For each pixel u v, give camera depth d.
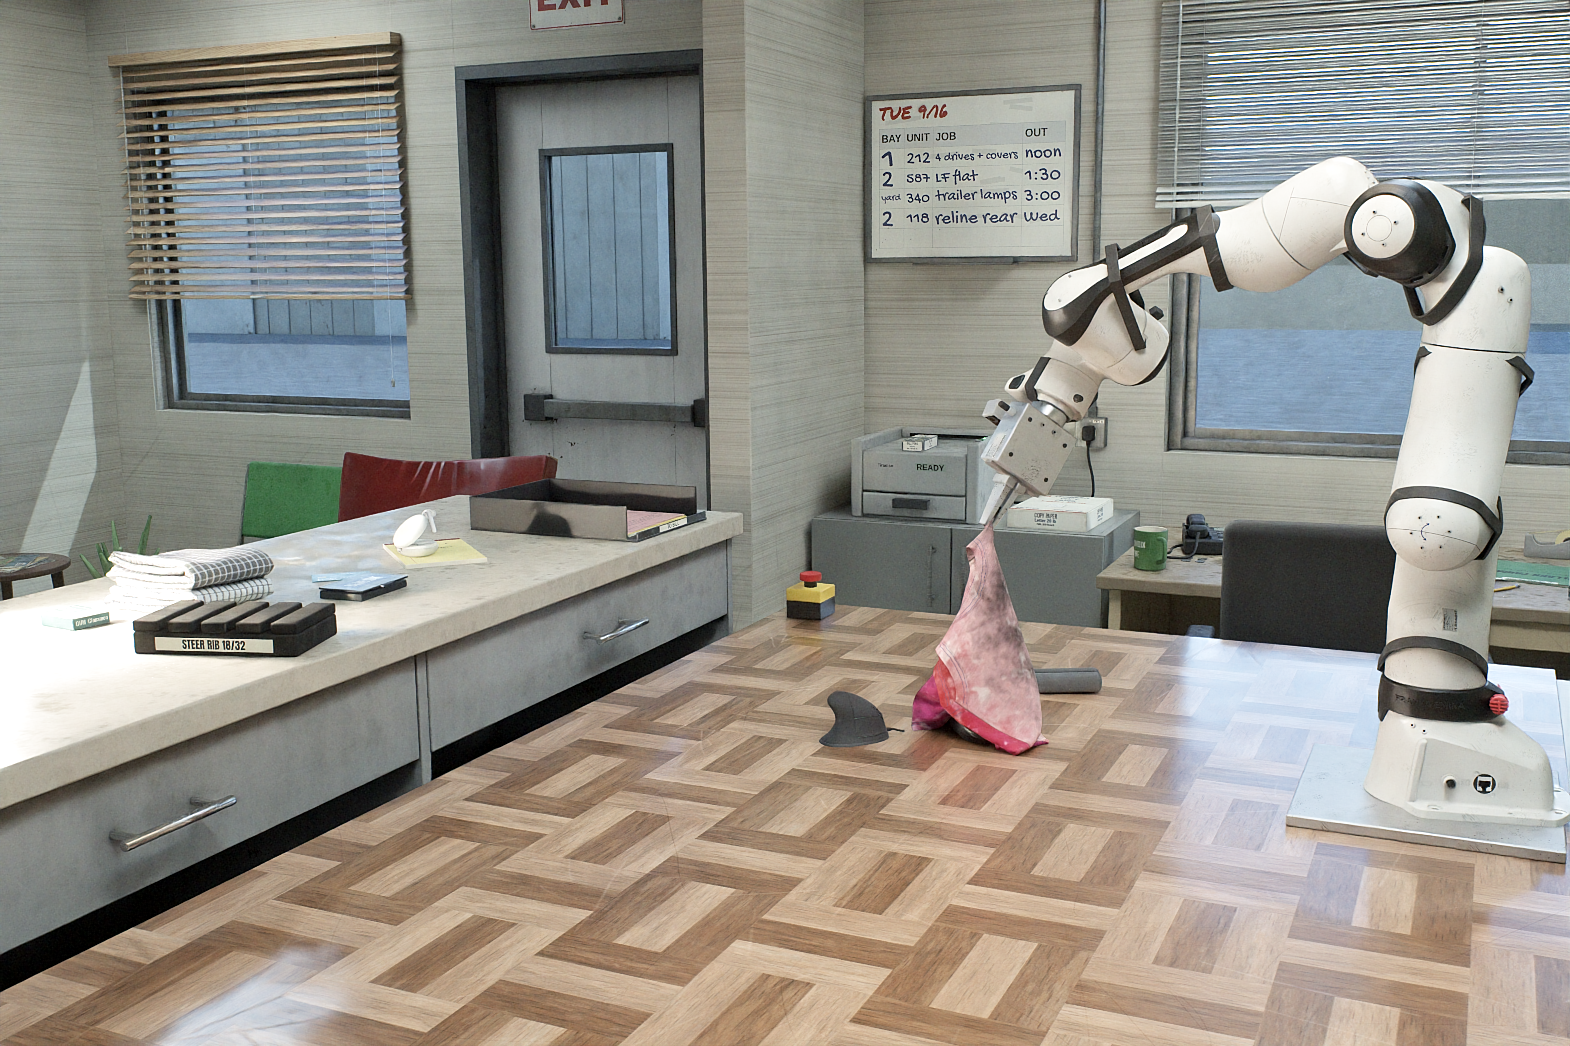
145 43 5.580
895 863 1.653
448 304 5.212
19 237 5.484
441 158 5.132
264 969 1.417
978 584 2.051
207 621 1.853
